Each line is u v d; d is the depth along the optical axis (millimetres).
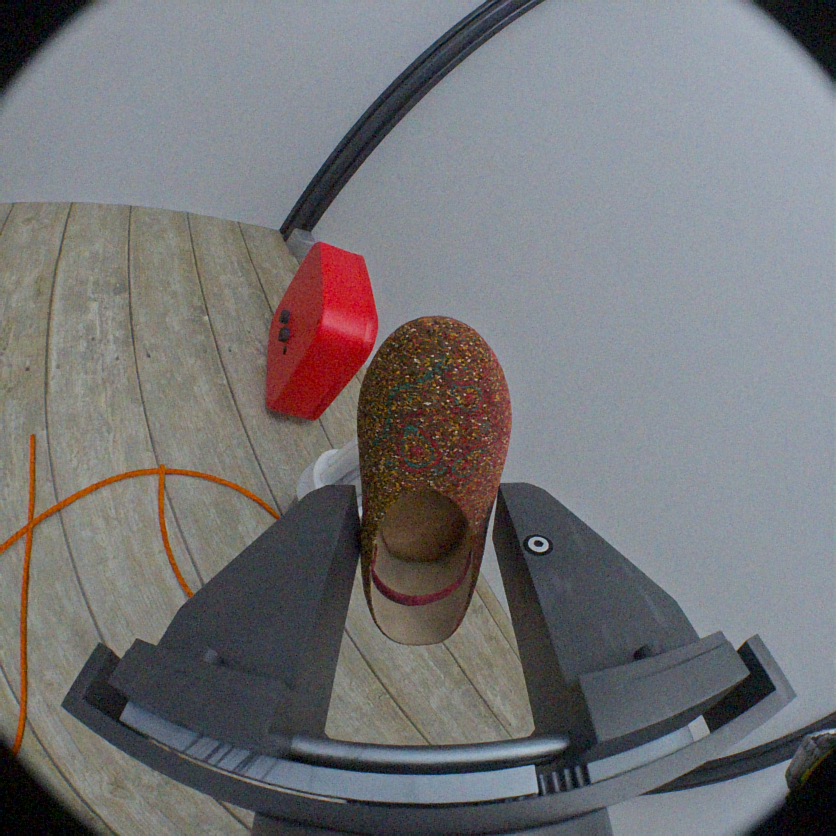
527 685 62
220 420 215
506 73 214
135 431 164
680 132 150
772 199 122
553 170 221
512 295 265
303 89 222
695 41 98
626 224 200
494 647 275
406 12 171
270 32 144
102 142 141
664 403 208
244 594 64
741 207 141
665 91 142
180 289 237
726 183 143
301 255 388
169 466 172
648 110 159
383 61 225
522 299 260
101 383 156
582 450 251
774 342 149
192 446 190
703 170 151
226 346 249
